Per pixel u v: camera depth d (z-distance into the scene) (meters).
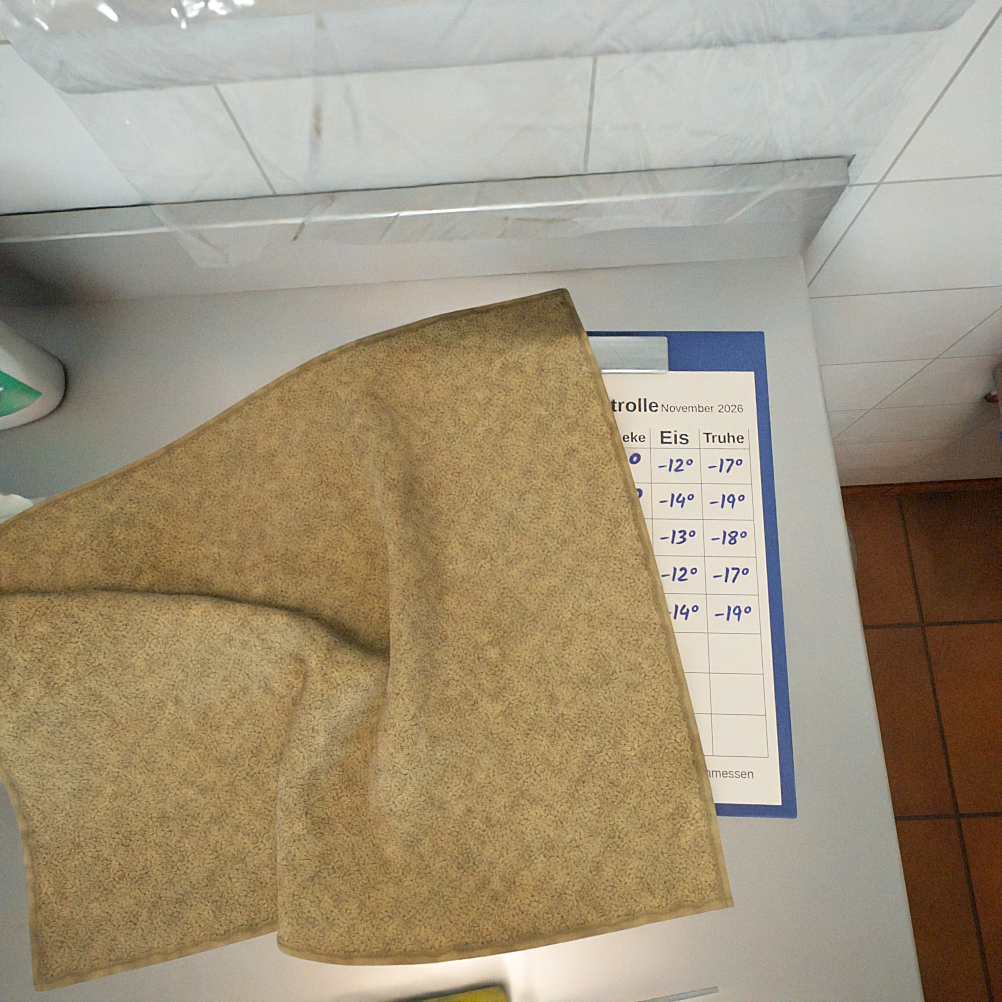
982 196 0.487
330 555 0.468
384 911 0.418
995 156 0.448
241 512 0.479
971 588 1.332
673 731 0.432
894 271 0.578
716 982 0.407
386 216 0.445
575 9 0.212
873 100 0.398
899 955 0.407
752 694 0.439
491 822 0.426
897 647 1.312
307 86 0.369
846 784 0.429
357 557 0.469
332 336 0.512
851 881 0.417
